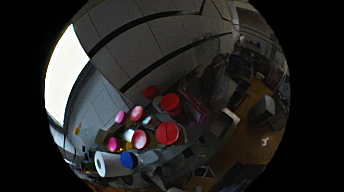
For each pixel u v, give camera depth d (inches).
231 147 37.00
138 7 4.82
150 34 9.41
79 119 10.99
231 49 33.79
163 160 9.53
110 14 3.29
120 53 8.66
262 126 23.81
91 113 12.84
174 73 17.31
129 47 8.96
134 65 11.19
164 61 14.07
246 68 45.24
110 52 7.56
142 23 7.44
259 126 27.42
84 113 12.02
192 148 30.32
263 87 43.27
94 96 13.45
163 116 15.92
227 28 18.88
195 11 8.99
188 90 18.09
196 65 20.29
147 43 10.19
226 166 25.69
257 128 28.40
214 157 39.13
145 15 6.57
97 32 4.11
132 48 9.34
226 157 32.87
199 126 11.83
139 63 11.52
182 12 8.47
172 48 13.25
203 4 7.35
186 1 6.23
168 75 16.64
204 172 27.87
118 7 3.04
